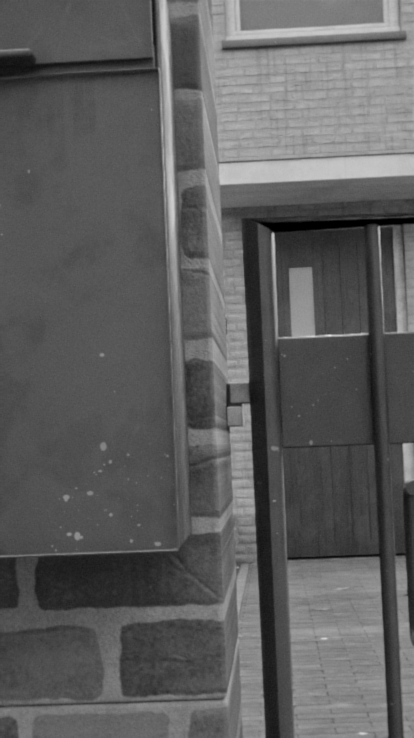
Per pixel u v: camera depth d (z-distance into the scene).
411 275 9.268
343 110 9.353
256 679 4.699
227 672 0.998
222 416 1.120
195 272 0.990
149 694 0.976
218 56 9.414
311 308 9.420
